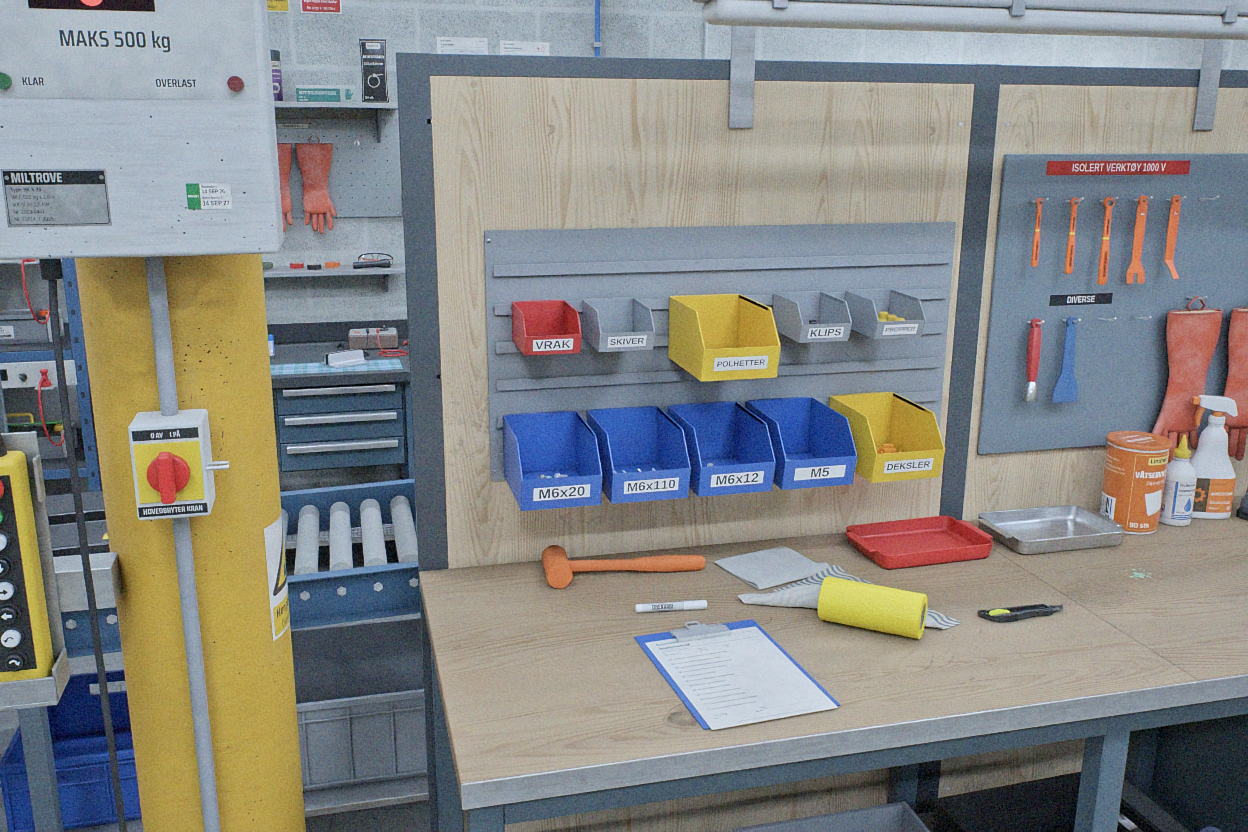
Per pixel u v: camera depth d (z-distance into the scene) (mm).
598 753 1574
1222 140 2439
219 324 1488
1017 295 2390
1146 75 2353
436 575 2196
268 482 1608
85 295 1473
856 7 1747
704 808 2532
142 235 1290
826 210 2247
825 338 2143
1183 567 2251
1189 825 2620
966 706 1706
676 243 2178
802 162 2209
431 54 1984
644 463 2264
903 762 1742
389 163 4590
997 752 2706
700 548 2342
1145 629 1971
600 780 1554
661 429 2218
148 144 1268
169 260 1436
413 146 2015
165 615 1553
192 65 1259
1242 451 2594
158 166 1276
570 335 2003
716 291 2224
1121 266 2437
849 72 2187
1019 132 2312
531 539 2263
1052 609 2025
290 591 2283
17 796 2305
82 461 4072
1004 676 1800
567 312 2108
